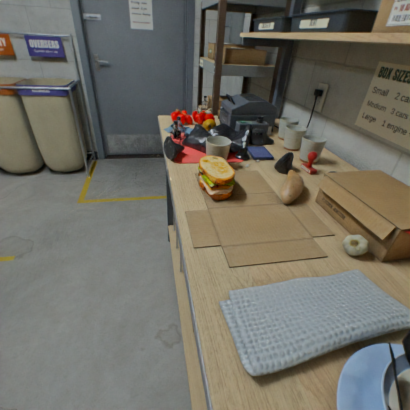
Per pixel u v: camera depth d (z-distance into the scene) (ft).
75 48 8.006
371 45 2.919
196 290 1.529
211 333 1.313
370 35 1.802
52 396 3.540
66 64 8.192
